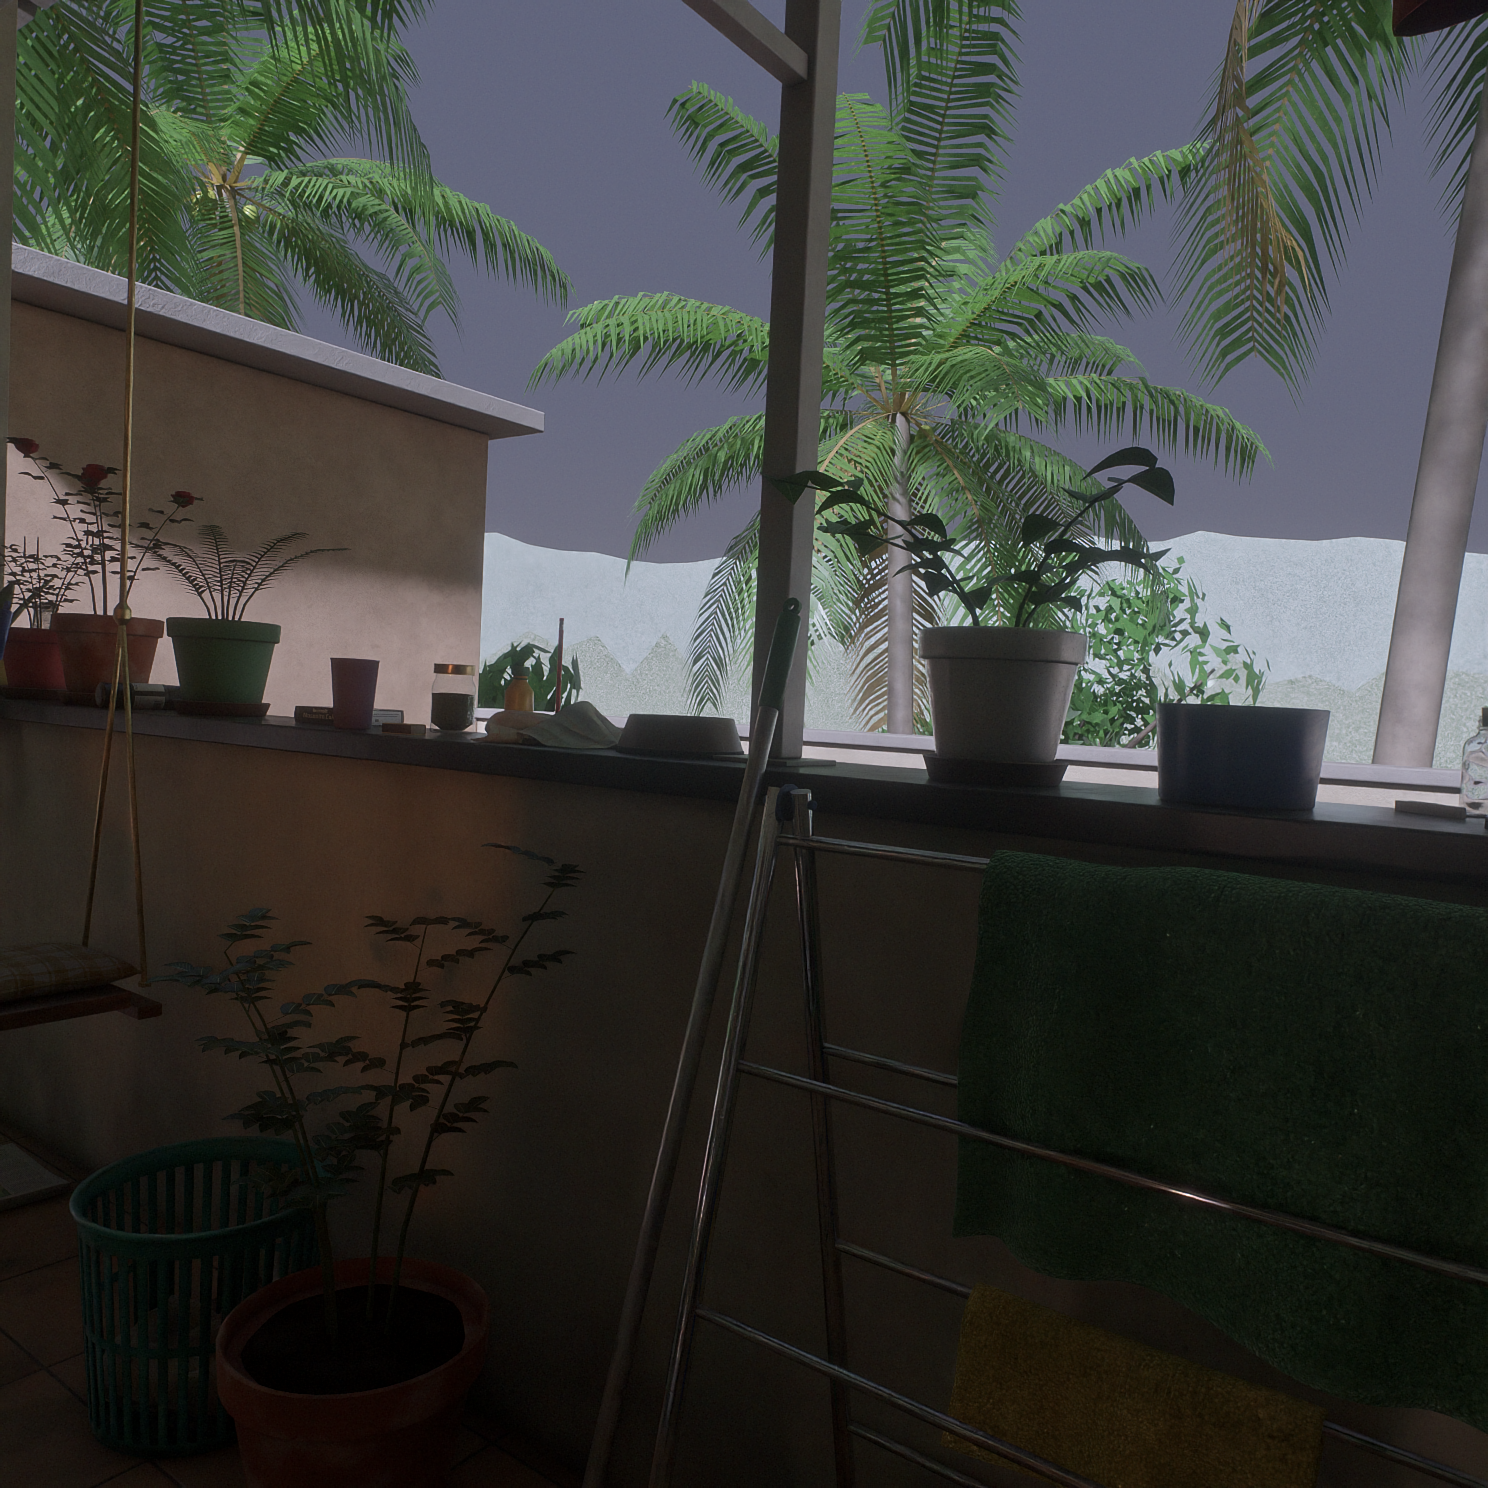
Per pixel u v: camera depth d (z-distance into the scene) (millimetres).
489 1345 1550
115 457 4360
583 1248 1444
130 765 1919
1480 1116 658
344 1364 1262
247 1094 1906
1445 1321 668
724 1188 1310
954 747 1186
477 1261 1564
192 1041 2011
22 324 4076
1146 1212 767
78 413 4244
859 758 4523
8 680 2580
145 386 4432
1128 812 1004
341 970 1748
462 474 5690
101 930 2212
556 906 1470
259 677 2157
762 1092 1278
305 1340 1304
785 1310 1260
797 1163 1250
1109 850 1045
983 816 1086
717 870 1314
